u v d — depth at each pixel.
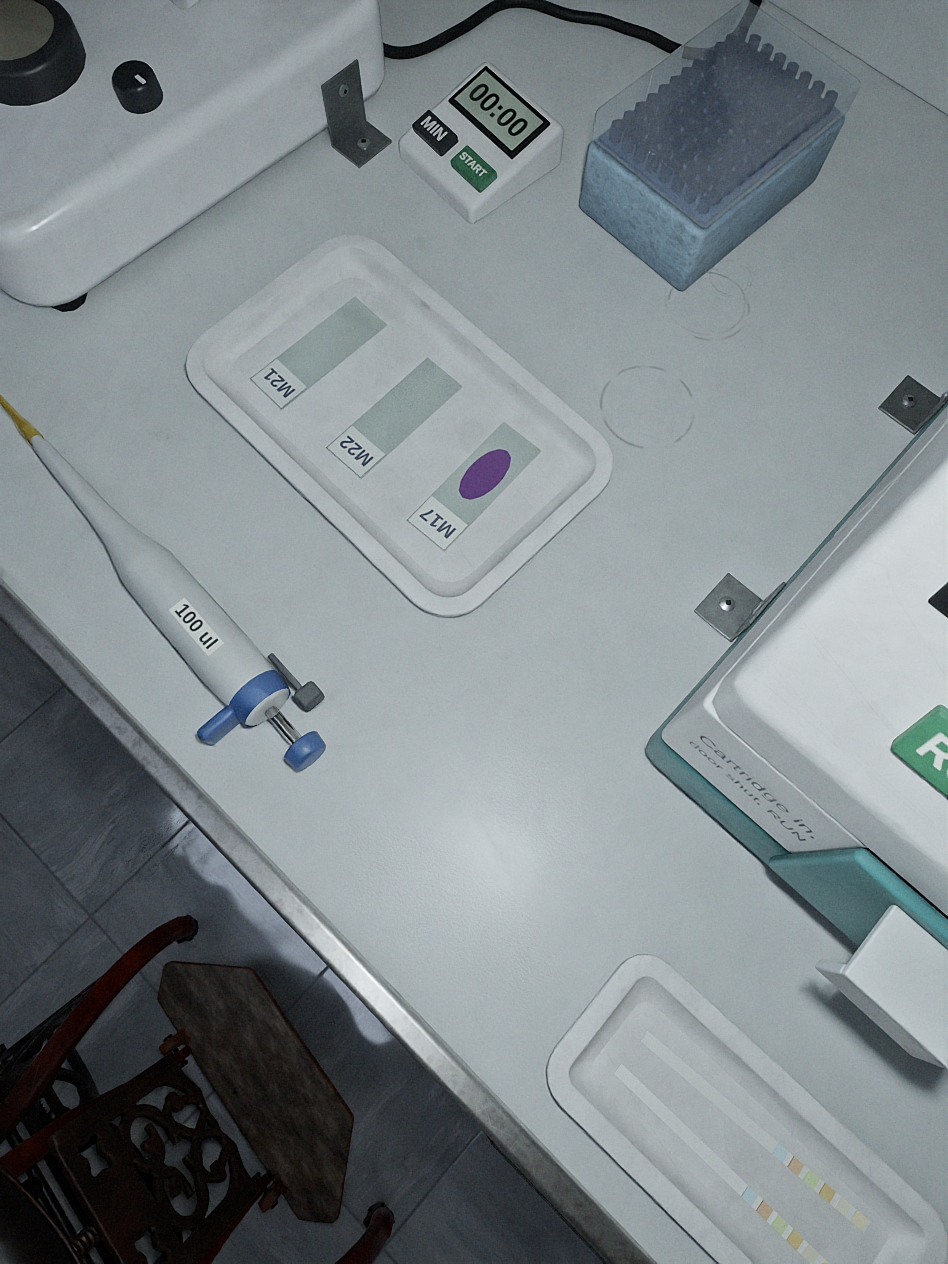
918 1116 0.346
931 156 0.501
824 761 0.243
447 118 0.477
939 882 0.244
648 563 0.419
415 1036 0.339
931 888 0.251
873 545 0.218
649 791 0.385
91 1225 0.830
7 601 0.392
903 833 0.239
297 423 0.436
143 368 0.448
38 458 0.431
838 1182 0.336
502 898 0.369
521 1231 1.100
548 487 0.427
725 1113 0.341
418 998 0.357
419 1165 1.121
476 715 0.394
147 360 0.449
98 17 0.440
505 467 0.427
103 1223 0.818
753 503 0.430
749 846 0.359
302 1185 1.041
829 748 0.241
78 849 1.236
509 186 0.473
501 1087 0.347
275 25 0.440
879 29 0.501
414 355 0.449
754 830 0.338
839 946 0.366
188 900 1.217
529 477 0.429
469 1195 1.111
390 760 0.387
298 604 0.409
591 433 0.424
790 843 0.316
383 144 0.494
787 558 0.421
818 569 0.294
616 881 0.372
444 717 0.393
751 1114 0.343
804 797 0.272
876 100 0.513
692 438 0.440
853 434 0.443
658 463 0.436
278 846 0.374
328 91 0.462
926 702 0.222
